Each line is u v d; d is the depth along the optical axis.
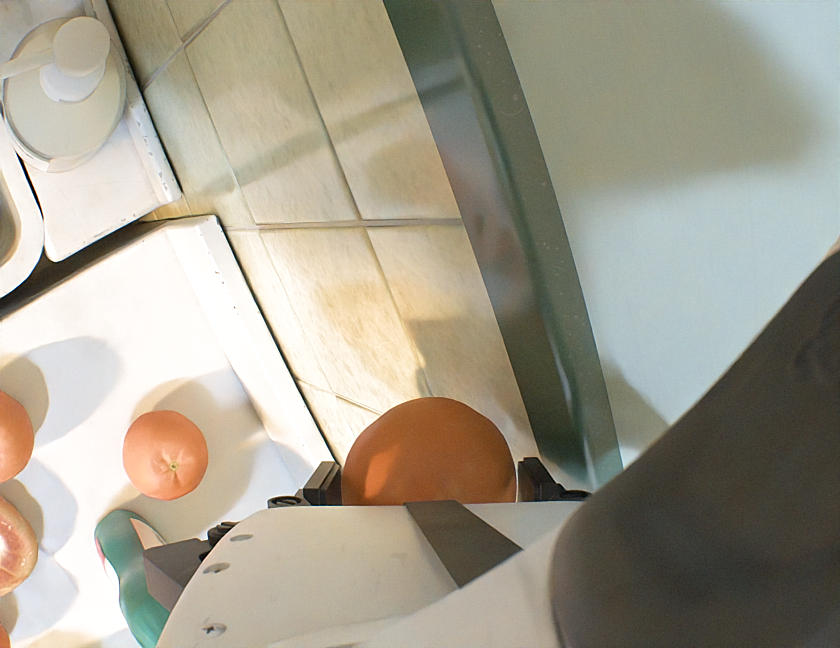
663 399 0.179
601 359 0.192
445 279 0.221
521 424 0.232
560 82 0.149
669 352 0.168
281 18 0.213
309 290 0.318
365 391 0.331
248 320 0.382
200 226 0.356
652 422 0.188
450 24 0.152
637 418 0.192
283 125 0.251
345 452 0.416
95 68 0.233
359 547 0.117
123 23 0.342
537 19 0.143
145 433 0.385
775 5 0.096
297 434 0.414
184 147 0.359
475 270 0.205
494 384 0.232
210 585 0.102
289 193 0.279
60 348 0.379
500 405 0.236
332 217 0.260
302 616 0.087
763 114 0.112
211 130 0.313
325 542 0.121
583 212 0.167
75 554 0.393
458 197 0.187
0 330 0.350
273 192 0.291
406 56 0.170
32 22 0.330
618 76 0.135
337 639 0.059
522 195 0.170
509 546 0.095
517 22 0.148
